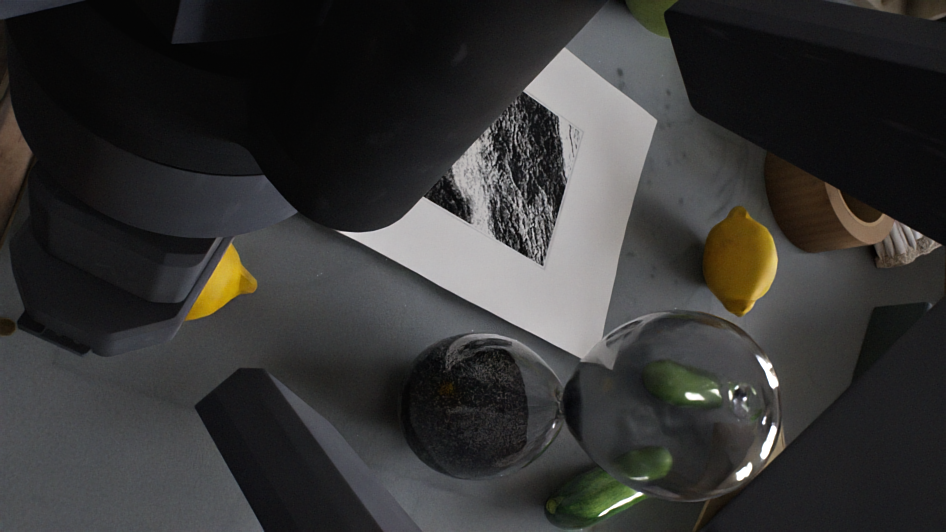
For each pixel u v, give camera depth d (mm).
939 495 52
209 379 388
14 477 336
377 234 448
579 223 544
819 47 98
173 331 284
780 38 102
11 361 341
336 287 434
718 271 586
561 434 512
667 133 611
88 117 182
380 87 136
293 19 158
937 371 56
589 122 561
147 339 281
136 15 165
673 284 593
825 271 713
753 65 110
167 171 193
